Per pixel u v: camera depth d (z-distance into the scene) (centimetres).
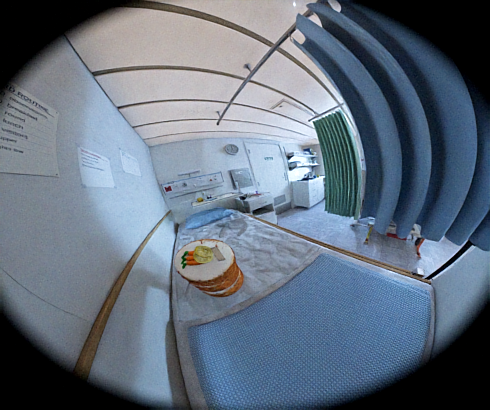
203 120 80.6
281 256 46.9
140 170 68.3
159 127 67.8
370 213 23.0
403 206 11.7
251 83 35.6
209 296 27.6
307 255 42.1
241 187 174.4
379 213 16.3
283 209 235.0
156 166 110.0
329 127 67.8
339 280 21.0
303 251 45.9
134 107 30.0
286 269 37.2
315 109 67.3
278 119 98.1
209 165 144.0
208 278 21.3
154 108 40.2
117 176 35.9
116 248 21.8
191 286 33.2
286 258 44.5
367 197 22.1
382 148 11.1
